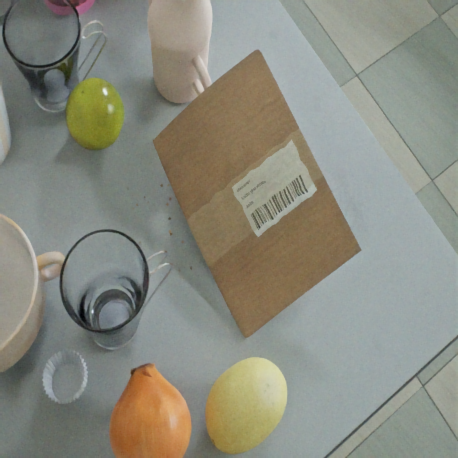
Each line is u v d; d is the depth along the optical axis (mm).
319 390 686
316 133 795
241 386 623
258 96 696
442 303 729
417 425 1436
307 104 809
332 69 1750
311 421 675
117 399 669
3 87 789
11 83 791
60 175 753
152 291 712
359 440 1416
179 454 603
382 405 688
